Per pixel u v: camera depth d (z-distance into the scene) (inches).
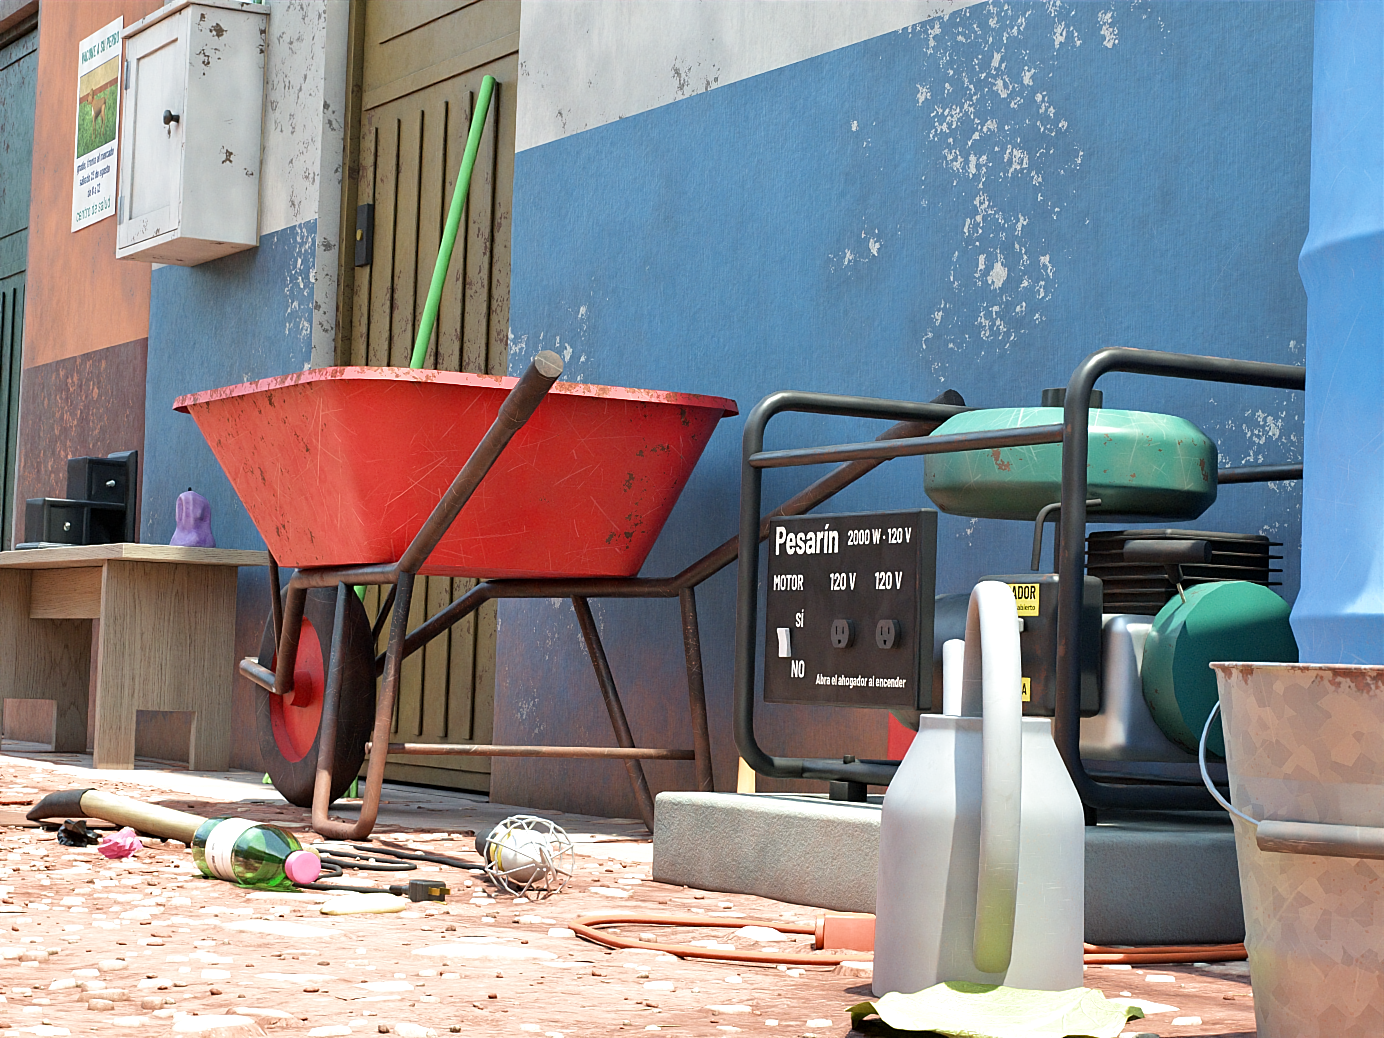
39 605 253.13
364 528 148.98
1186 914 101.17
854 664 115.32
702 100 170.14
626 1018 75.01
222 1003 75.81
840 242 155.69
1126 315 133.59
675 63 173.44
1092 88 136.77
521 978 83.01
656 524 155.15
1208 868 101.71
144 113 241.79
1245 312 126.10
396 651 143.84
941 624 120.26
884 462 150.78
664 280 172.99
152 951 86.84
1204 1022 78.76
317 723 174.14
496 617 196.72
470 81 206.56
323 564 155.08
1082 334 136.48
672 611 169.78
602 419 150.78
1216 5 129.10
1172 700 106.01
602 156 181.17
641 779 158.23
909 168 150.16
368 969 84.19
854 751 151.53
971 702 83.47
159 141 237.89
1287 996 67.13
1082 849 79.87
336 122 224.74
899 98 151.43
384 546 148.71
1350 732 65.22
